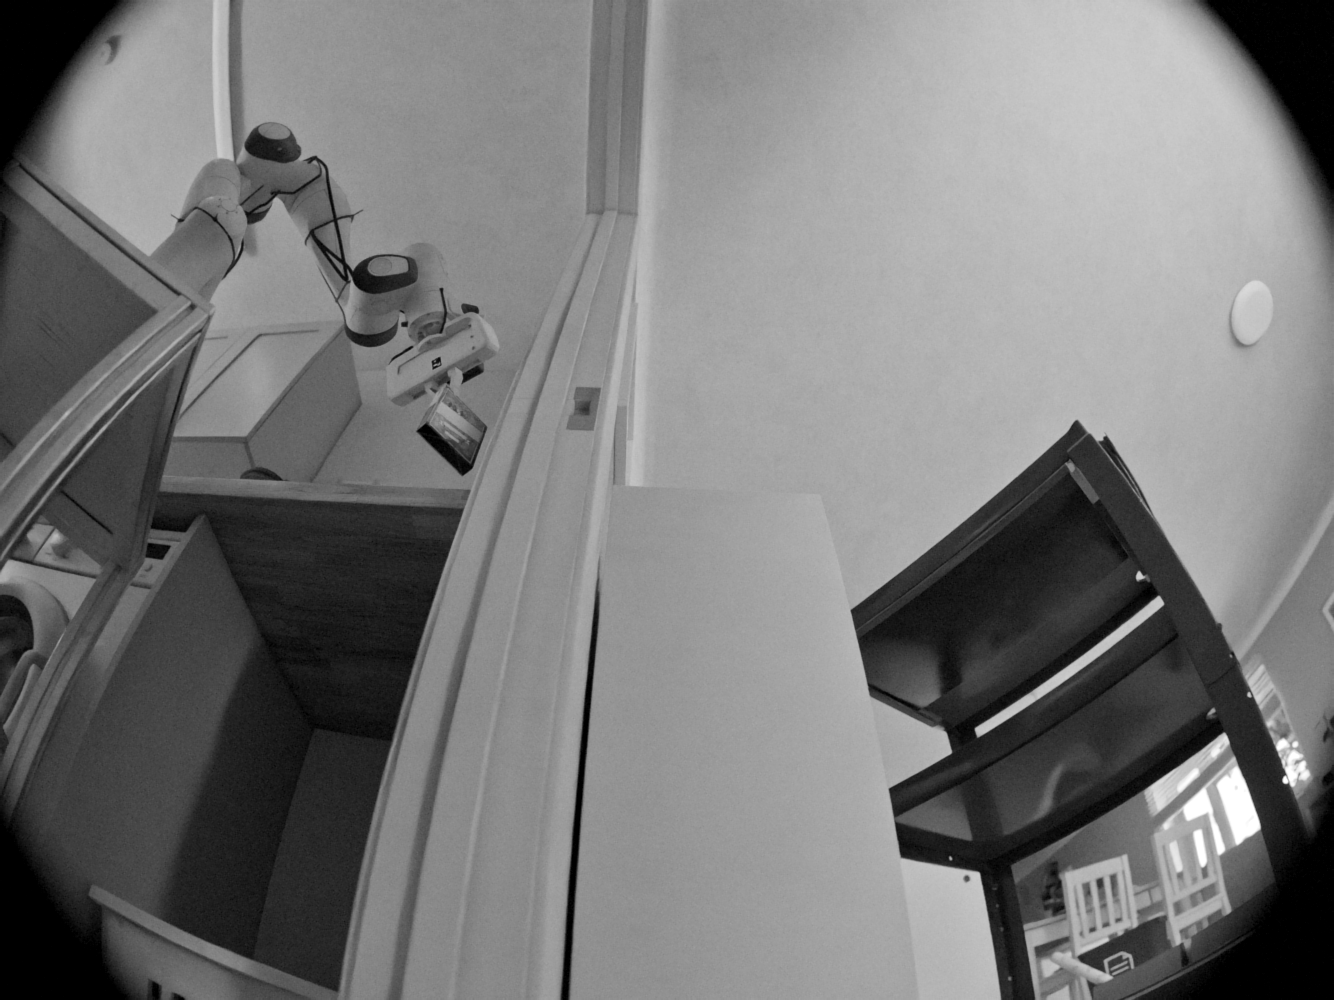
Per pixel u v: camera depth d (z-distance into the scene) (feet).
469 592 2.058
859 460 8.688
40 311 1.537
